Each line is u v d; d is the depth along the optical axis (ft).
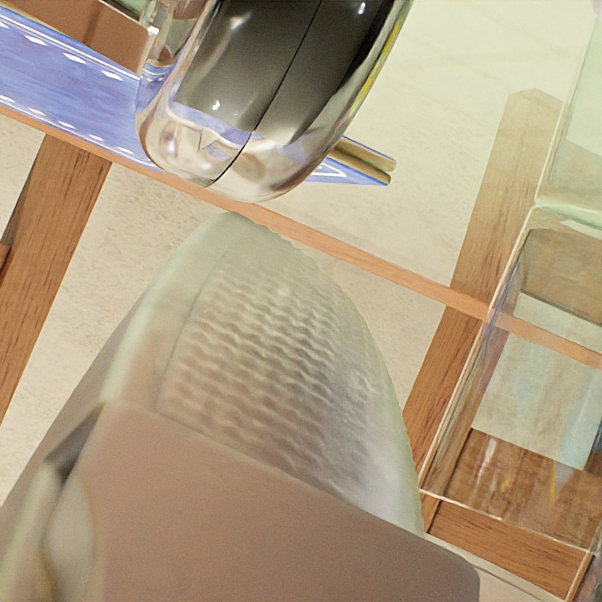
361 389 0.239
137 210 5.945
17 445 5.835
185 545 0.179
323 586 0.183
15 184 5.753
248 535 0.185
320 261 6.262
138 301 0.234
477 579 0.198
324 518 0.194
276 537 0.187
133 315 0.224
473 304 3.120
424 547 0.198
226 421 0.208
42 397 5.858
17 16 1.908
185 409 0.205
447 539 3.966
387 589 0.188
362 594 0.185
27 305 3.496
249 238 0.266
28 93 2.430
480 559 0.399
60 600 0.177
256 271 0.252
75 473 0.182
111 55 1.784
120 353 0.212
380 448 0.229
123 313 5.956
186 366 0.214
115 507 0.179
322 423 0.223
